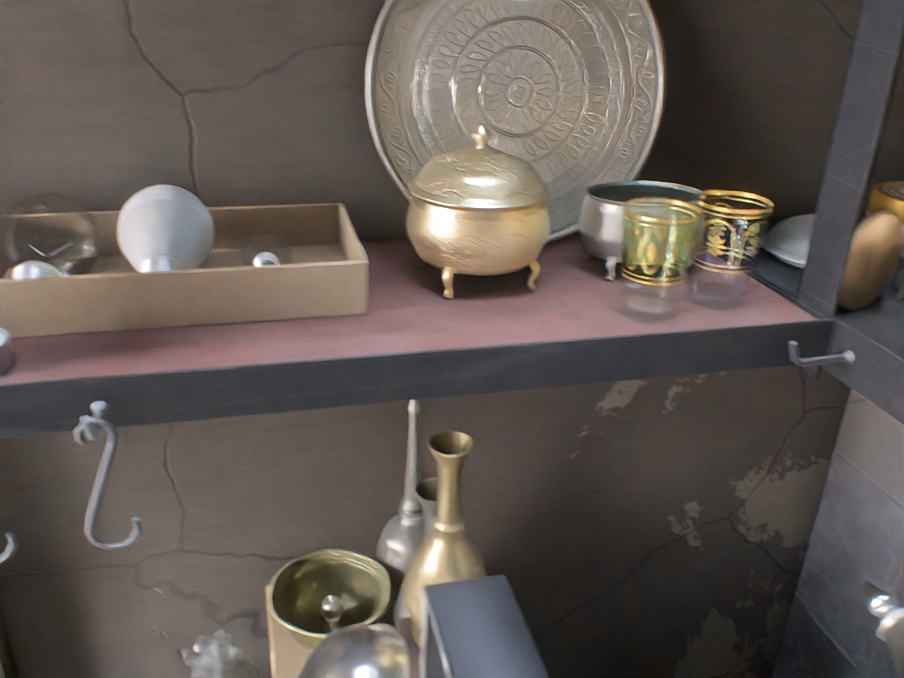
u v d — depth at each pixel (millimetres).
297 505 723
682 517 841
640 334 472
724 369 497
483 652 436
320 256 582
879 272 521
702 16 621
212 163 582
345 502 734
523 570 820
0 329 427
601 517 815
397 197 625
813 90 669
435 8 565
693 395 776
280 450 695
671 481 816
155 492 684
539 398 735
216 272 463
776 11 633
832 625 875
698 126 659
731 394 786
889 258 521
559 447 765
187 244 500
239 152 583
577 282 557
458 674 422
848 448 831
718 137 667
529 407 737
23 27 519
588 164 623
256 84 566
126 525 691
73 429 414
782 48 647
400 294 528
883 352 465
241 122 575
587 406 752
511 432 744
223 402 427
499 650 437
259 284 472
